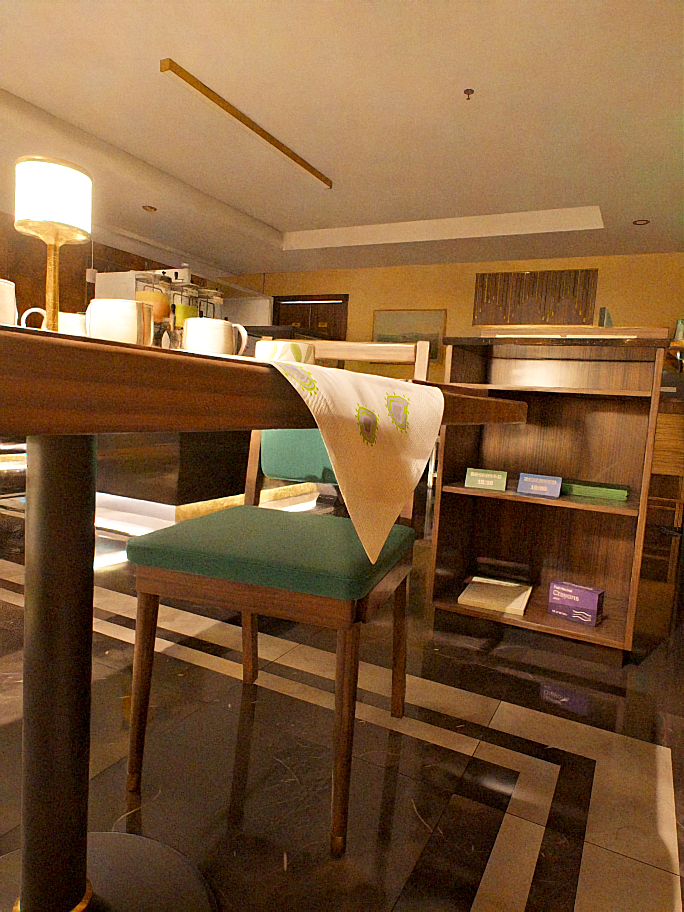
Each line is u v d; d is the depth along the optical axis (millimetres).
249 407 268
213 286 8559
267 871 919
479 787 1156
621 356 1918
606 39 2650
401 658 1354
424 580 2505
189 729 1291
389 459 365
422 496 4829
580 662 1772
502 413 736
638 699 1561
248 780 1133
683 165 3898
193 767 1162
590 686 1619
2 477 4452
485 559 2326
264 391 277
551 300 6447
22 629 1755
